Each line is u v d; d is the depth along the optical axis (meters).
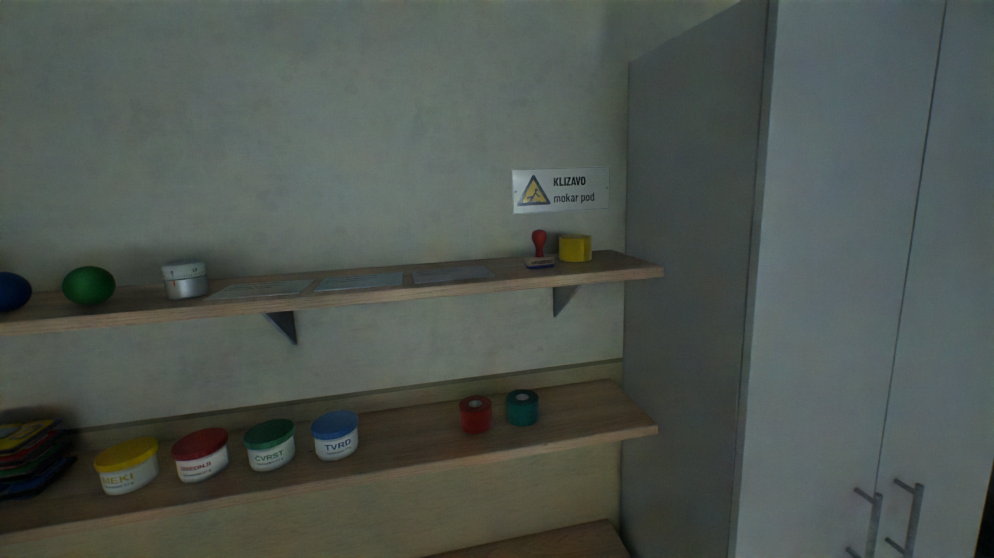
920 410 0.796
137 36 0.787
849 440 0.770
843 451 0.772
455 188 0.958
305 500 1.013
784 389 0.717
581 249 0.913
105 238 0.833
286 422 0.858
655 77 0.887
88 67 0.780
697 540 0.865
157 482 0.787
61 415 0.872
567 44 0.954
